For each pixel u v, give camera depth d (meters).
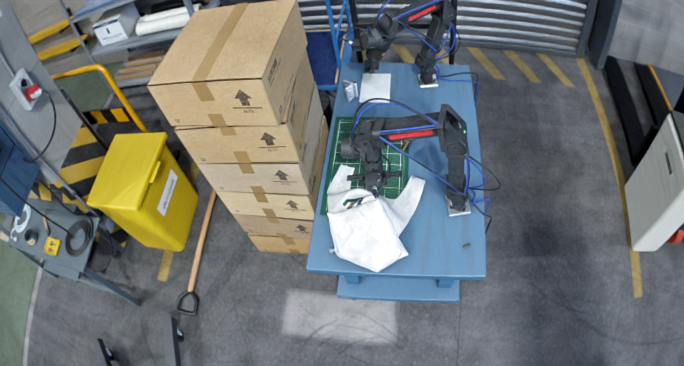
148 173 1.772
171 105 1.174
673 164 1.295
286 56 1.196
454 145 1.051
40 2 2.611
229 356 1.795
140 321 1.936
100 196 1.739
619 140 2.142
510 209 2.025
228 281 2.023
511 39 2.643
